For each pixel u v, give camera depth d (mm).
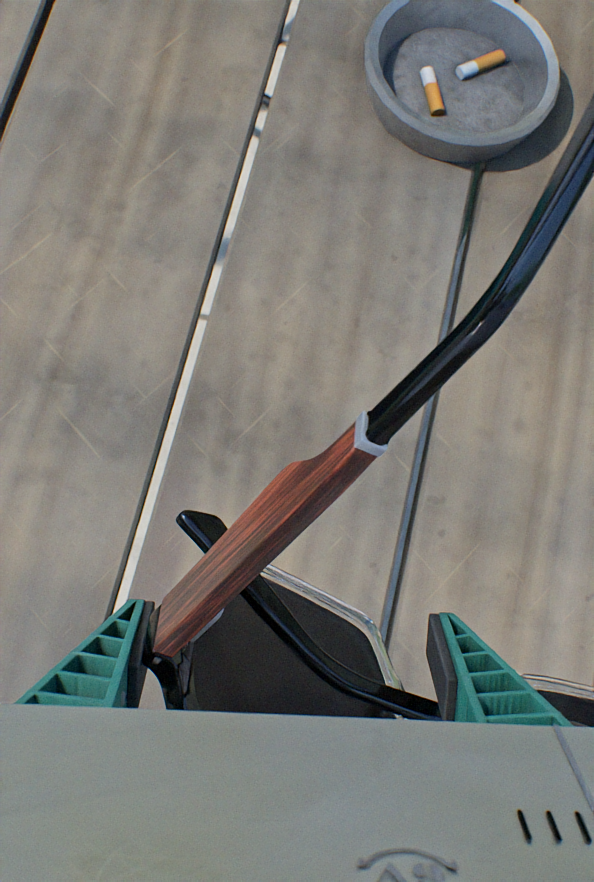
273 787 160
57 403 638
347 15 757
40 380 641
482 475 657
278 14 749
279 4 752
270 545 214
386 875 143
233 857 145
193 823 151
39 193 682
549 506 656
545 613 633
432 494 649
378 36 719
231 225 1561
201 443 642
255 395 656
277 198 703
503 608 631
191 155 704
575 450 670
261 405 655
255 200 700
